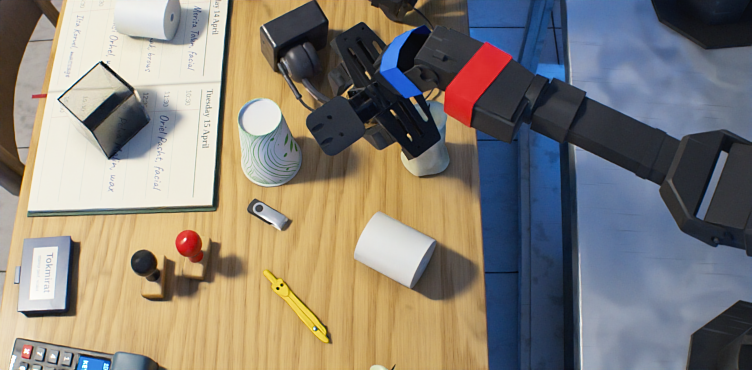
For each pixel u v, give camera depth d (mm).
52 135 1094
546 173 1733
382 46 866
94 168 1070
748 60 1193
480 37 2067
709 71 1185
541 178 1728
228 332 982
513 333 1740
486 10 2103
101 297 1004
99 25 1172
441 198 1051
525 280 1645
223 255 1025
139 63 1140
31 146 1100
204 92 1115
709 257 1059
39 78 2054
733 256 1058
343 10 1182
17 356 947
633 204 1095
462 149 1080
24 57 2086
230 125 1104
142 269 949
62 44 1160
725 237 675
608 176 1113
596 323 1026
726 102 1161
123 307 998
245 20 1179
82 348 976
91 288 1010
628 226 1081
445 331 977
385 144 893
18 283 998
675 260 1059
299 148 1082
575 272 1091
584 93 732
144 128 1094
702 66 1189
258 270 1016
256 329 983
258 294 1002
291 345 974
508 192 1881
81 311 997
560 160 1735
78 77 1133
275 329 983
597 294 1042
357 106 810
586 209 1093
